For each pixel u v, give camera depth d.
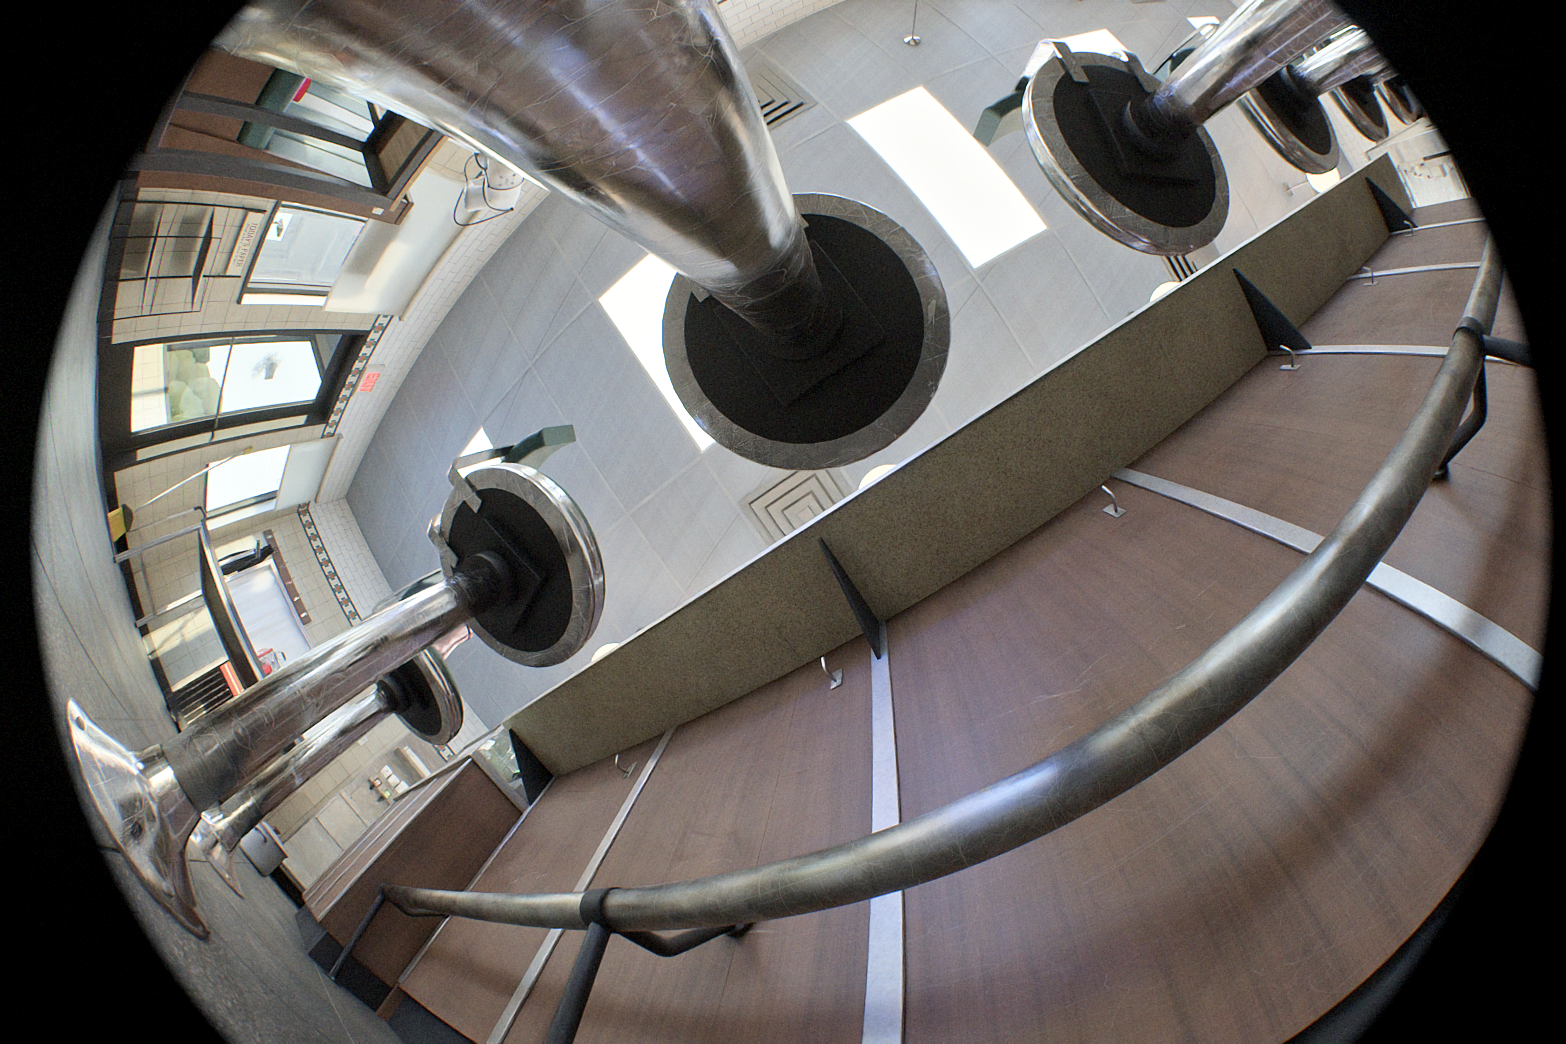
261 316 1.134
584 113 0.063
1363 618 0.189
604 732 1.194
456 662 3.515
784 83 1.910
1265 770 0.199
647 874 0.595
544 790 1.223
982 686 0.583
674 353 0.554
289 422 1.942
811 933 0.361
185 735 0.119
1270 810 0.170
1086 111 0.368
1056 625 0.582
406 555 3.286
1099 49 1.430
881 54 1.777
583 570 0.658
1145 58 1.345
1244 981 0.083
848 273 0.499
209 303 0.726
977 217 2.058
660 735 1.145
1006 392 2.316
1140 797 0.282
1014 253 2.084
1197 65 0.166
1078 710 0.427
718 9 0.063
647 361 2.548
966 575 0.911
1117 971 0.162
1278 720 0.220
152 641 0.858
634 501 2.794
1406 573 0.156
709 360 0.551
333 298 1.549
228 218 0.539
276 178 0.243
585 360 2.592
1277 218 1.498
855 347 0.502
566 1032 0.179
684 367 0.557
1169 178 0.360
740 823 0.616
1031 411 0.817
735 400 0.561
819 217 0.483
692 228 0.140
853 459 0.561
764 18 1.626
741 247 0.174
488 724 3.678
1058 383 0.792
